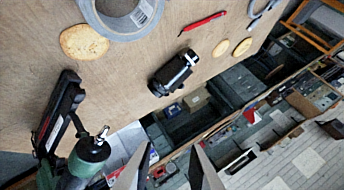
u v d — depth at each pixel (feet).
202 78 2.007
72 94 0.799
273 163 7.362
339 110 8.424
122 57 1.020
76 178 0.702
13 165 5.424
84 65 0.912
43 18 0.636
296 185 6.936
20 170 5.896
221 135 6.472
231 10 1.250
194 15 1.075
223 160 7.476
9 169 5.478
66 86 0.832
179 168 7.383
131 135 5.147
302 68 7.185
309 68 7.423
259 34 1.899
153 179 6.577
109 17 0.767
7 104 0.843
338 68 8.337
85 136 0.767
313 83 8.074
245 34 1.702
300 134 7.302
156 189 7.033
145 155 0.279
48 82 0.872
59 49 0.766
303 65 7.457
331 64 8.812
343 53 8.965
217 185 0.210
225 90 7.403
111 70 1.057
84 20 0.725
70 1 0.641
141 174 0.239
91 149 0.681
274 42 8.513
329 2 6.314
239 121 8.308
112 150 4.887
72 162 0.662
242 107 6.912
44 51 0.736
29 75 0.785
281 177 7.094
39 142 0.986
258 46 2.197
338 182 6.944
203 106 8.755
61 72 0.868
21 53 0.691
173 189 7.007
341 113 8.345
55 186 0.800
